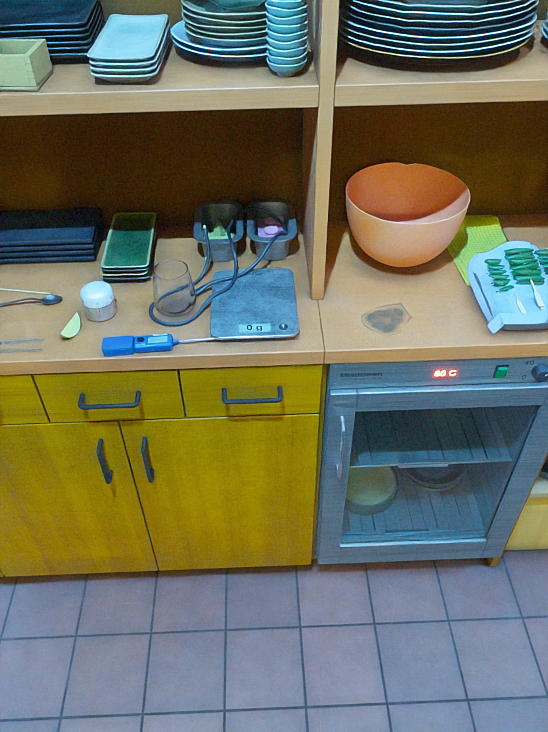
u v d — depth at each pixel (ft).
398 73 3.416
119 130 4.455
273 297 4.215
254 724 5.058
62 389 4.086
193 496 4.946
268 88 3.309
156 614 5.719
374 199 4.680
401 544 5.477
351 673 5.327
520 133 4.574
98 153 4.565
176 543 5.408
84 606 5.783
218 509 5.080
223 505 5.045
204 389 4.132
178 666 5.389
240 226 4.568
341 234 4.865
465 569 5.990
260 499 5.006
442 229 4.056
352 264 4.577
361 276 4.470
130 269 4.357
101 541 5.344
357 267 4.549
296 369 4.037
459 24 3.244
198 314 4.150
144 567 5.664
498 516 5.224
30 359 3.901
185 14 3.579
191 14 3.436
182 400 4.225
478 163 4.722
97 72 3.350
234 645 5.509
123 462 4.624
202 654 5.458
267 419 4.356
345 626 5.615
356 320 4.124
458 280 4.420
